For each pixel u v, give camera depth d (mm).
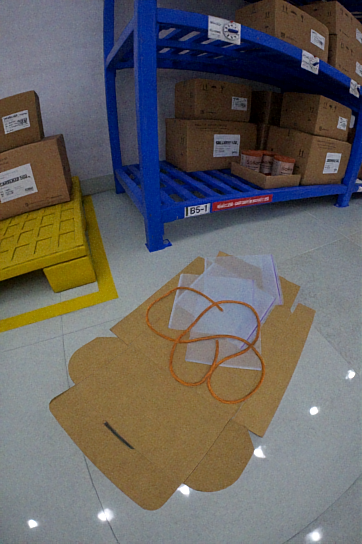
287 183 909
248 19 489
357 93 677
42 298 579
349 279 658
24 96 501
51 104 825
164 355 460
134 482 229
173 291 613
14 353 430
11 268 482
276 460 285
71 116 915
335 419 327
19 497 186
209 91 827
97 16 604
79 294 598
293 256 755
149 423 326
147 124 505
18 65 603
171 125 1017
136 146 1179
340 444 283
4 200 659
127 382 391
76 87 829
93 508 210
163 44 522
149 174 595
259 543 162
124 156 1186
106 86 828
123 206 1066
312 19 417
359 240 873
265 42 444
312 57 508
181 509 225
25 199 701
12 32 458
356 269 701
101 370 403
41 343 463
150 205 657
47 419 327
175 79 1008
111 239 825
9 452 252
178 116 1016
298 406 362
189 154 972
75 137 994
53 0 434
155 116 499
